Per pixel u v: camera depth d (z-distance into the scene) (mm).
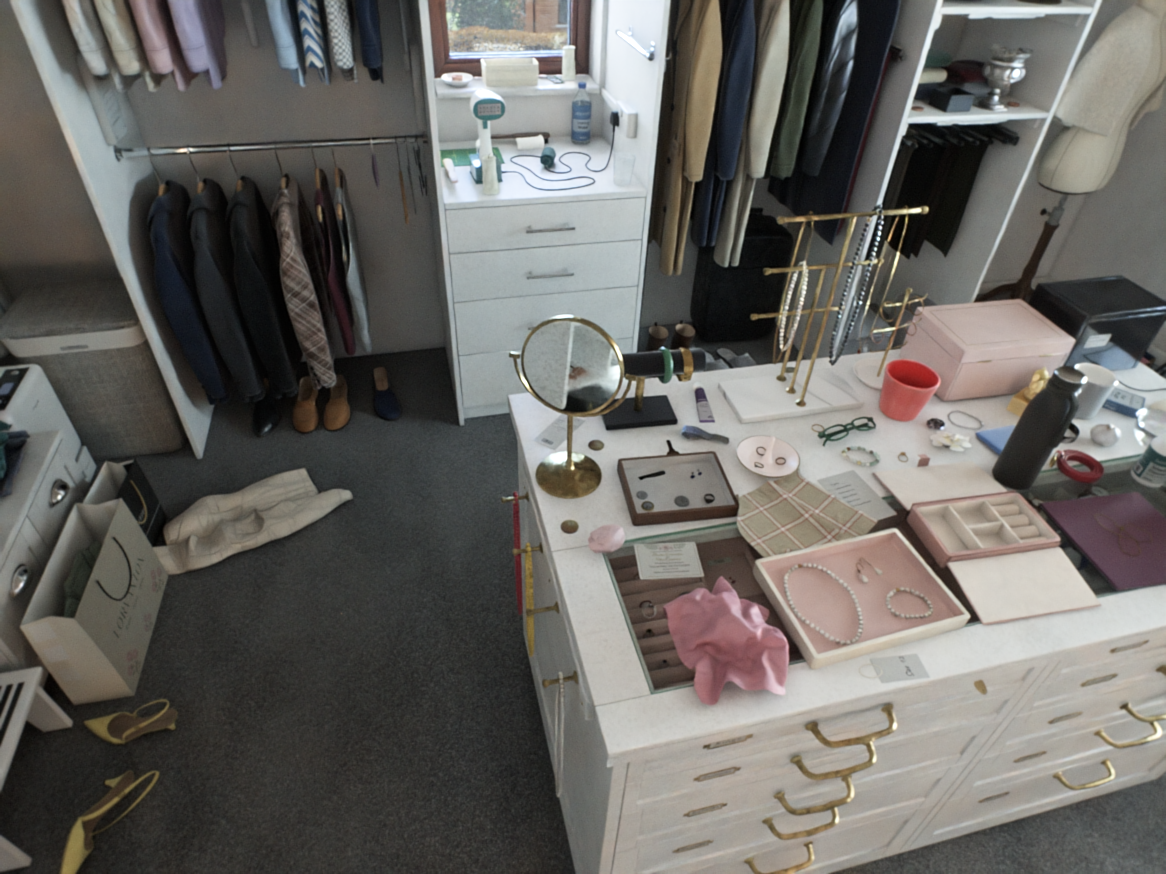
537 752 1877
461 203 2320
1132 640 1131
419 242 2985
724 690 1015
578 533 1234
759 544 1226
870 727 1132
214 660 2049
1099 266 3659
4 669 1790
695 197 2892
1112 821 1787
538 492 1307
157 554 2281
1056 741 1406
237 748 1856
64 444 2155
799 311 1377
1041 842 1744
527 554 1350
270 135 2597
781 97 2481
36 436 2113
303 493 2538
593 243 2530
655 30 2187
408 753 1863
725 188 2775
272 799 1762
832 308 1483
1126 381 1650
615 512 1275
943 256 3263
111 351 2394
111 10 1828
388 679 2023
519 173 2506
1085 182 2989
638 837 1197
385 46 2508
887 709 1091
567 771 1558
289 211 2354
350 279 2469
